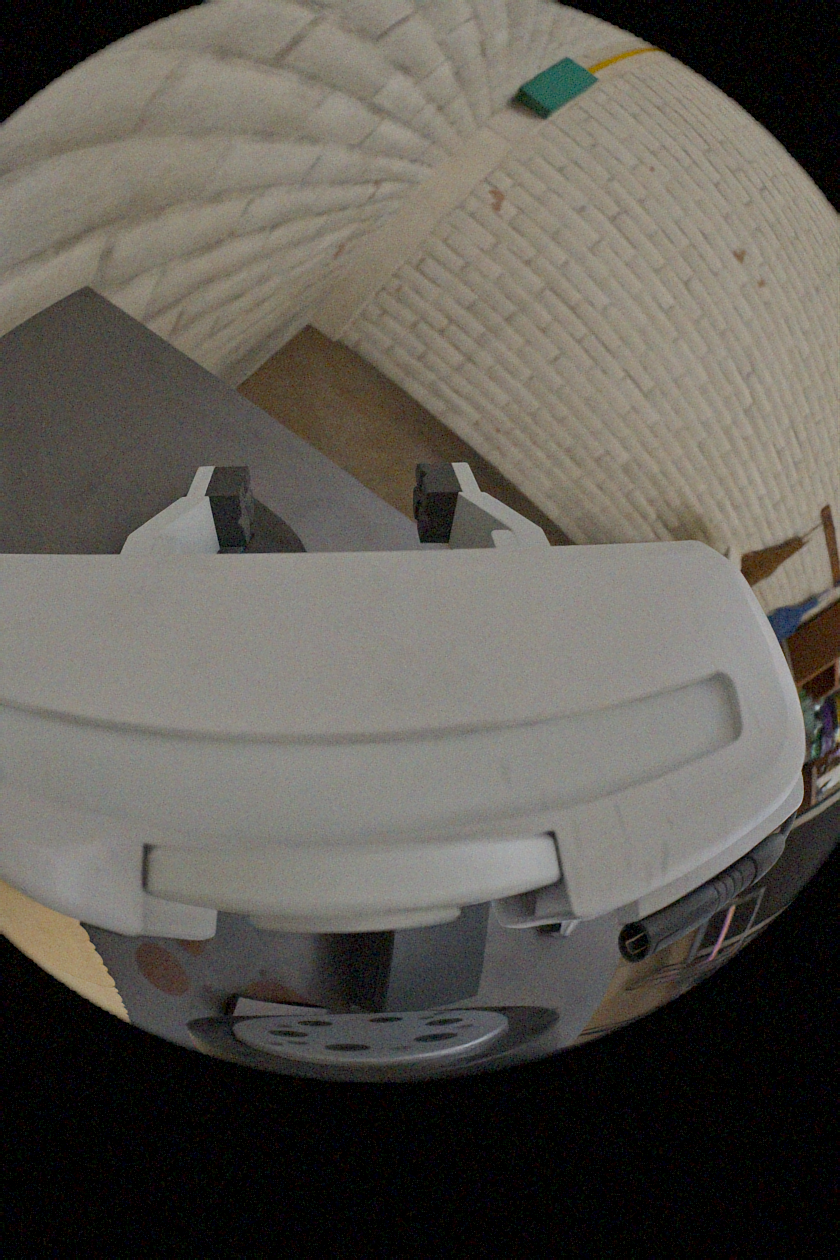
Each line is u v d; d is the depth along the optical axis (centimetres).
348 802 5.3
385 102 43.3
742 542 215.8
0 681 5.5
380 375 208.5
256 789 5.3
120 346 20.9
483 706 6.3
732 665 6.6
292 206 56.6
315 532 23.4
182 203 31.7
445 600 7.8
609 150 110.0
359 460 167.7
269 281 83.3
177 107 17.2
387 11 16.8
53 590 7.2
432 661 6.9
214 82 17.0
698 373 164.2
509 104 104.9
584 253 147.1
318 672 6.6
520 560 8.7
